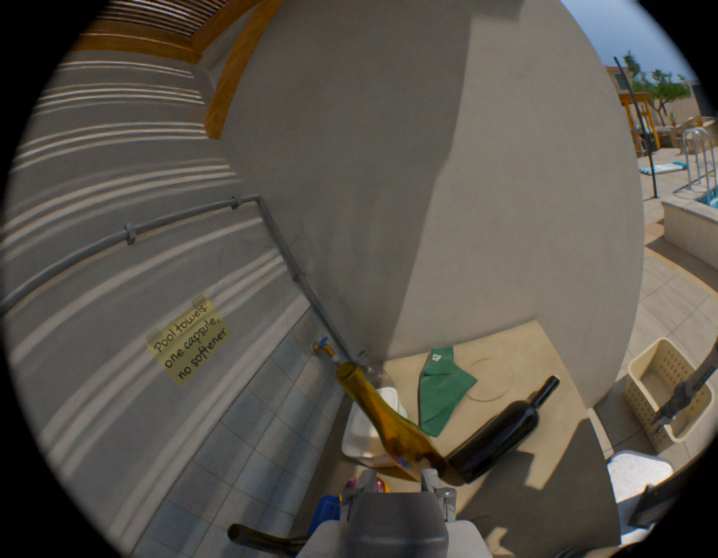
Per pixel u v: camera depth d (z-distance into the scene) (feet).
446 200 1.640
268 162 1.799
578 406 0.868
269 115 1.596
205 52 1.131
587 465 0.505
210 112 1.340
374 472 0.441
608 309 1.580
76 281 0.393
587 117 0.974
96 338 0.453
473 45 1.013
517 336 1.764
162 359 0.790
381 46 1.177
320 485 1.190
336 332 2.333
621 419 1.551
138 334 0.705
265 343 1.556
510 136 1.297
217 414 0.961
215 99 1.278
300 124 1.597
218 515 0.522
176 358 0.874
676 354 1.020
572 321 1.761
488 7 0.753
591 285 1.559
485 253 1.737
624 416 1.540
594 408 2.158
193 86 1.234
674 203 2.164
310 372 1.844
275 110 1.567
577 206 1.343
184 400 0.814
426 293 2.013
